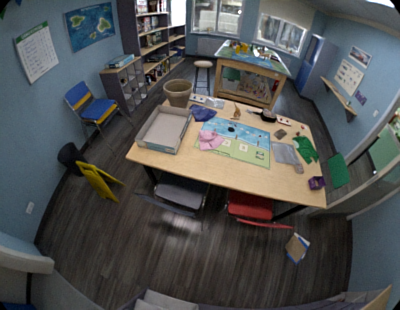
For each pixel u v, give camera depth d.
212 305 0.837
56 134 1.232
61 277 0.768
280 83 1.902
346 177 0.898
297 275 1.019
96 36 1.211
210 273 1.101
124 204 1.440
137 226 1.320
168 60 2.920
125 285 0.942
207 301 0.926
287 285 0.968
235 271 1.112
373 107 1.040
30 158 0.888
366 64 0.973
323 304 0.551
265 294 0.940
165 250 1.210
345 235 1.200
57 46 0.766
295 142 1.086
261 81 2.880
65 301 0.582
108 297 0.816
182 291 0.980
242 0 2.281
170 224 1.366
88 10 0.817
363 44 0.860
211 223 1.279
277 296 0.906
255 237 1.313
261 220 1.420
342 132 1.858
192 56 4.120
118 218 1.342
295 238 1.279
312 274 0.990
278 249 1.224
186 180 1.172
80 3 0.640
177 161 0.920
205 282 1.046
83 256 1.020
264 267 1.120
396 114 1.523
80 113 1.547
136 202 1.468
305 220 1.397
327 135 2.333
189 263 1.152
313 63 2.329
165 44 2.590
